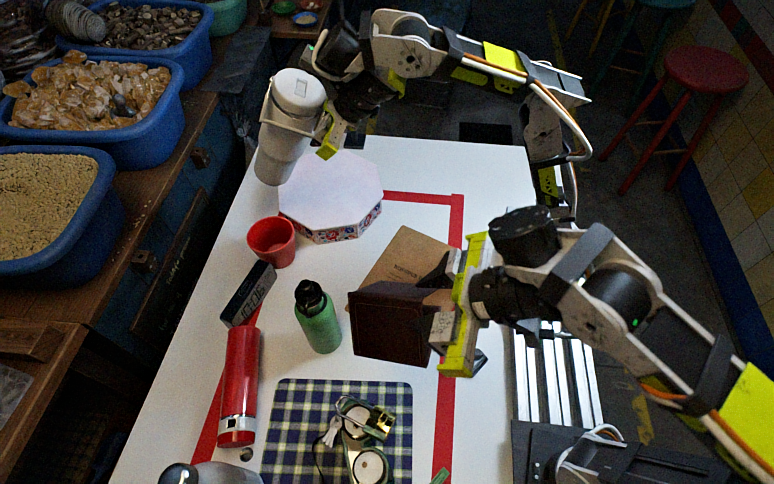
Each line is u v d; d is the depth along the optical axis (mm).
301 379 843
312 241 1039
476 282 457
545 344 843
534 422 753
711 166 1860
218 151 1323
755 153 1617
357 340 570
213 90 1285
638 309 341
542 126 627
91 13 1121
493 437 781
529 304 414
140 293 1001
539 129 632
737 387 324
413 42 519
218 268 998
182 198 1145
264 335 900
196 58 1256
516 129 2346
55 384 778
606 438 737
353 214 999
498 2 3191
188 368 859
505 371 852
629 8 2600
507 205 1107
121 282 934
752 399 321
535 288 403
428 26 562
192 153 1162
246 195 1132
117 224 957
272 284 967
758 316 1542
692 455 453
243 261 1009
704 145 1918
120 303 936
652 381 335
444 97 2383
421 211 1096
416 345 532
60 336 798
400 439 778
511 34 2925
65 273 838
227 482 593
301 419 799
